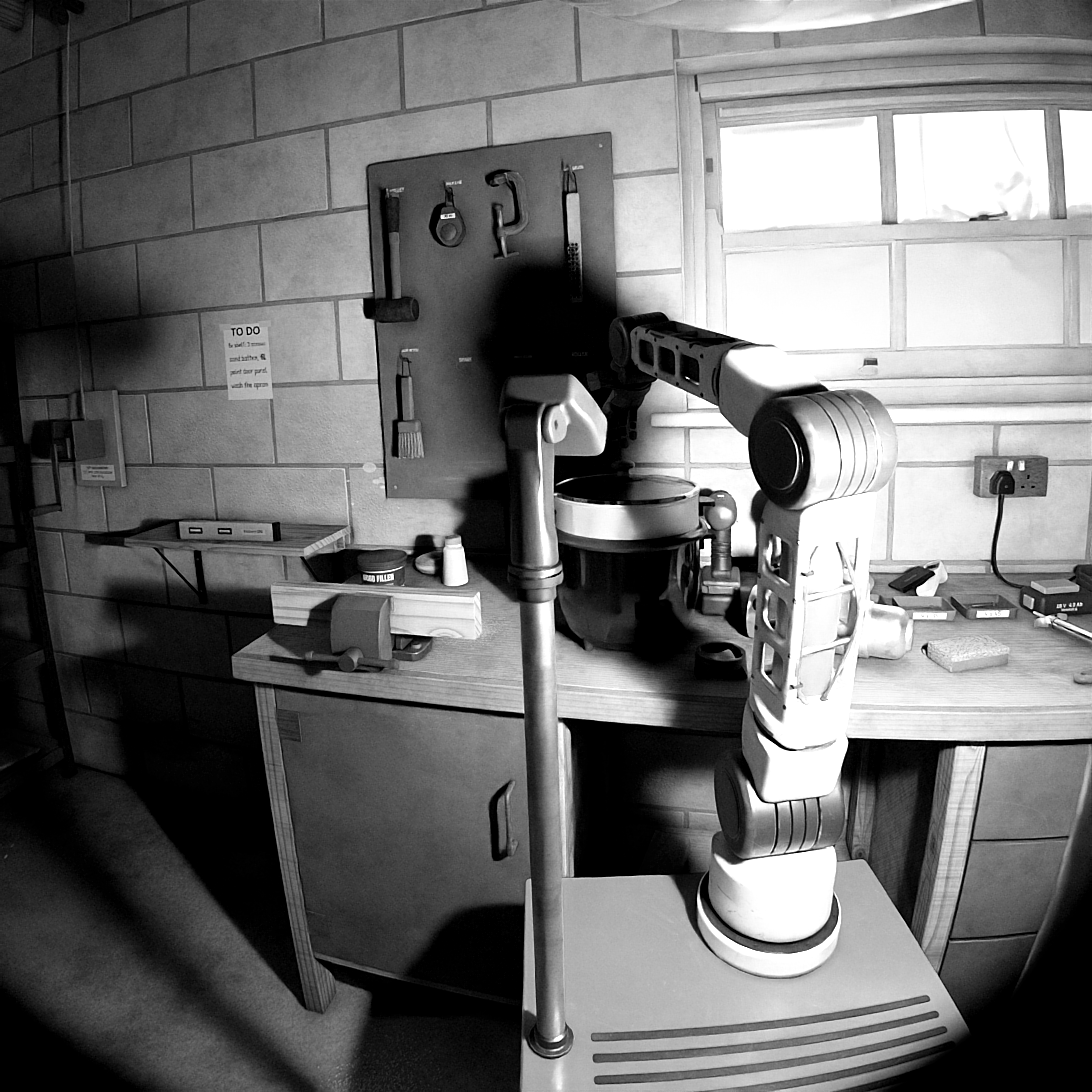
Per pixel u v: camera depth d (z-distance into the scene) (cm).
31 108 195.8
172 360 189.7
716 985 72.4
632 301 152.6
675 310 150.3
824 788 72.0
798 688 67.2
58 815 194.0
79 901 157.4
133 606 205.3
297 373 178.7
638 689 98.7
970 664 95.1
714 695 95.5
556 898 63.2
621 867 149.5
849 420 60.3
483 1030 124.7
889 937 75.7
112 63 185.1
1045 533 133.6
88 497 205.3
